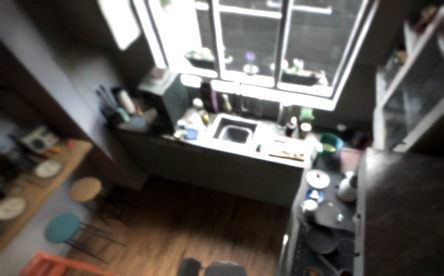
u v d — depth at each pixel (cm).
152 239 236.4
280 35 146.6
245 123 195.8
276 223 246.1
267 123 191.7
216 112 198.5
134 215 250.4
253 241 235.7
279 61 161.7
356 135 167.9
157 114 189.0
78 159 172.7
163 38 172.3
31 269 126.1
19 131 163.8
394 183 64.0
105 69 180.6
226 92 184.9
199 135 184.4
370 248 59.1
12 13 118.7
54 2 131.2
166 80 163.4
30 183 158.9
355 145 176.0
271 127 183.8
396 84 97.7
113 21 136.2
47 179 160.7
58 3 131.1
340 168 167.8
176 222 246.3
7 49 121.5
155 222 246.2
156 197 262.1
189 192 265.7
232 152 176.1
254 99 184.7
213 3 140.8
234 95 158.9
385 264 54.5
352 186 140.2
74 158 170.5
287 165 171.8
